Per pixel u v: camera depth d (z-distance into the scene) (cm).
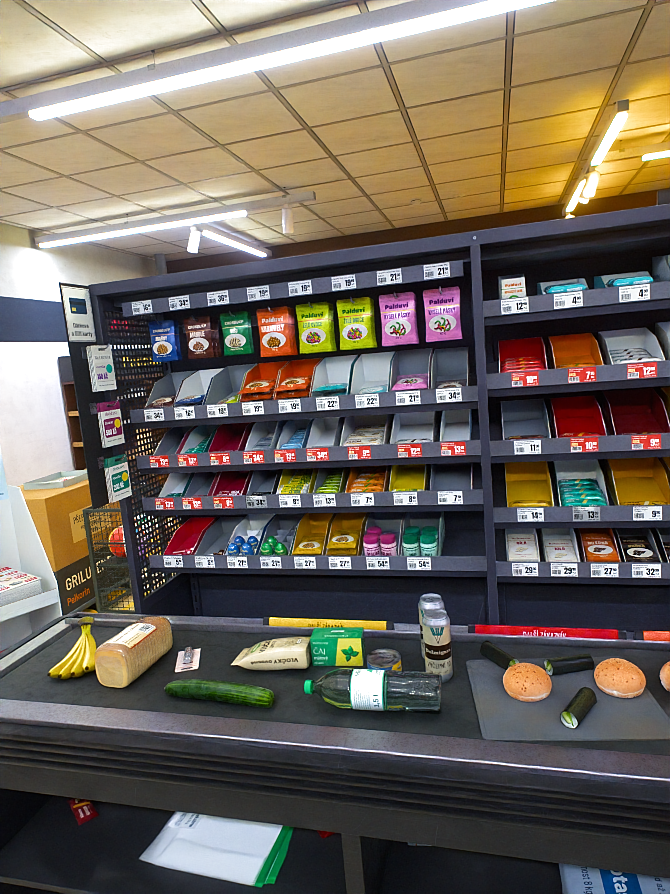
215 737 128.6
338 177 483.7
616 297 155.3
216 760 125.2
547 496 181.9
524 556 175.3
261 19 253.0
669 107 396.2
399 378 184.2
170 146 385.7
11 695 157.1
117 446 193.4
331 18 256.8
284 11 248.7
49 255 587.0
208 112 339.7
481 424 162.2
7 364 530.4
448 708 134.4
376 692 132.3
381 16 240.3
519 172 516.1
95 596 380.9
